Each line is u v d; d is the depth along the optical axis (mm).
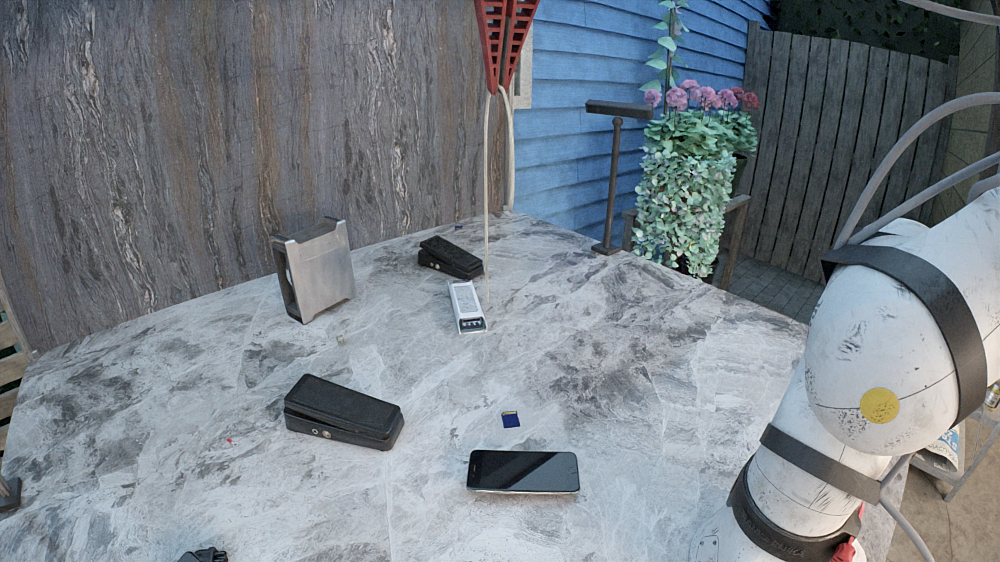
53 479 392
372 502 474
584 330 823
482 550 425
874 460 245
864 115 2220
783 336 793
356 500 475
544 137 1727
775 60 2567
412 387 670
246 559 381
